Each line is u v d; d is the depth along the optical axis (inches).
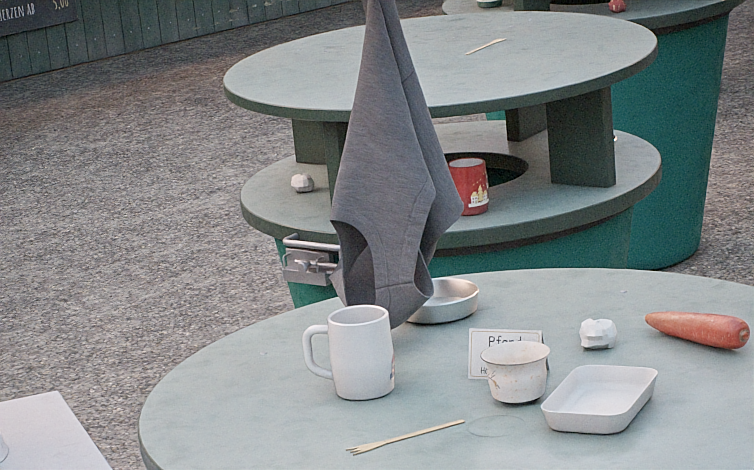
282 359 108.28
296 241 162.99
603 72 161.36
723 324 102.29
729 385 98.84
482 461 93.33
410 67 104.57
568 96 158.91
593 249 167.59
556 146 168.19
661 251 242.47
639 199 167.04
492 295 114.49
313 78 169.49
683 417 95.76
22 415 109.28
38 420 108.37
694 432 94.01
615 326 105.53
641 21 226.54
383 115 103.85
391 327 107.88
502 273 117.89
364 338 100.47
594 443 93.97
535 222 160.81
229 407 102.62
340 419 99.70
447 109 156.73
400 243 105.18
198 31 399.44
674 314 105.02
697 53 233.81
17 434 106.80
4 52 377.42
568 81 159.72
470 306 111.24
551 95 158.18
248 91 167.41
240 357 109.20
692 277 113.99
